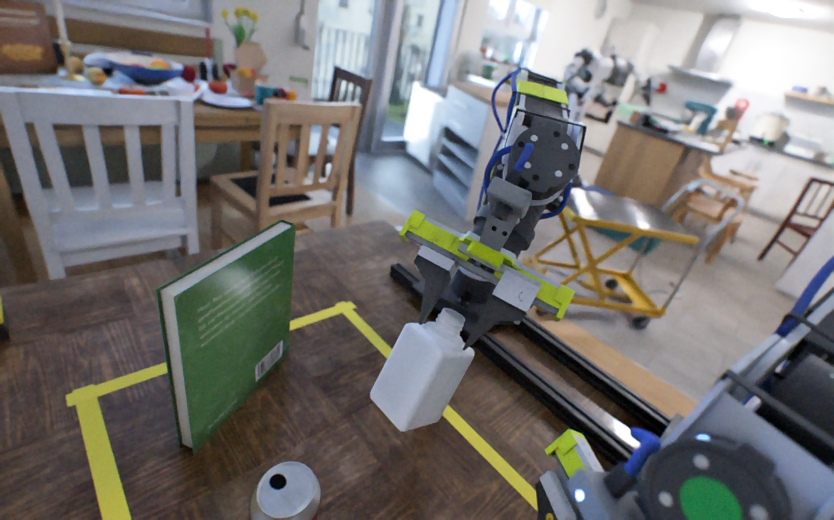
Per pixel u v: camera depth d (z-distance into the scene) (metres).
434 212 3.148
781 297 3.215
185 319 0.404
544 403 0.698
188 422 0.478
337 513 0.477
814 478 0.203
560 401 0.677
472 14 4.165
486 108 2.738
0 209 1.371
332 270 0.917
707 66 5.826
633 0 6.254
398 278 0.928
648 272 3.058
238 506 0.460
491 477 0.561
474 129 2.893
